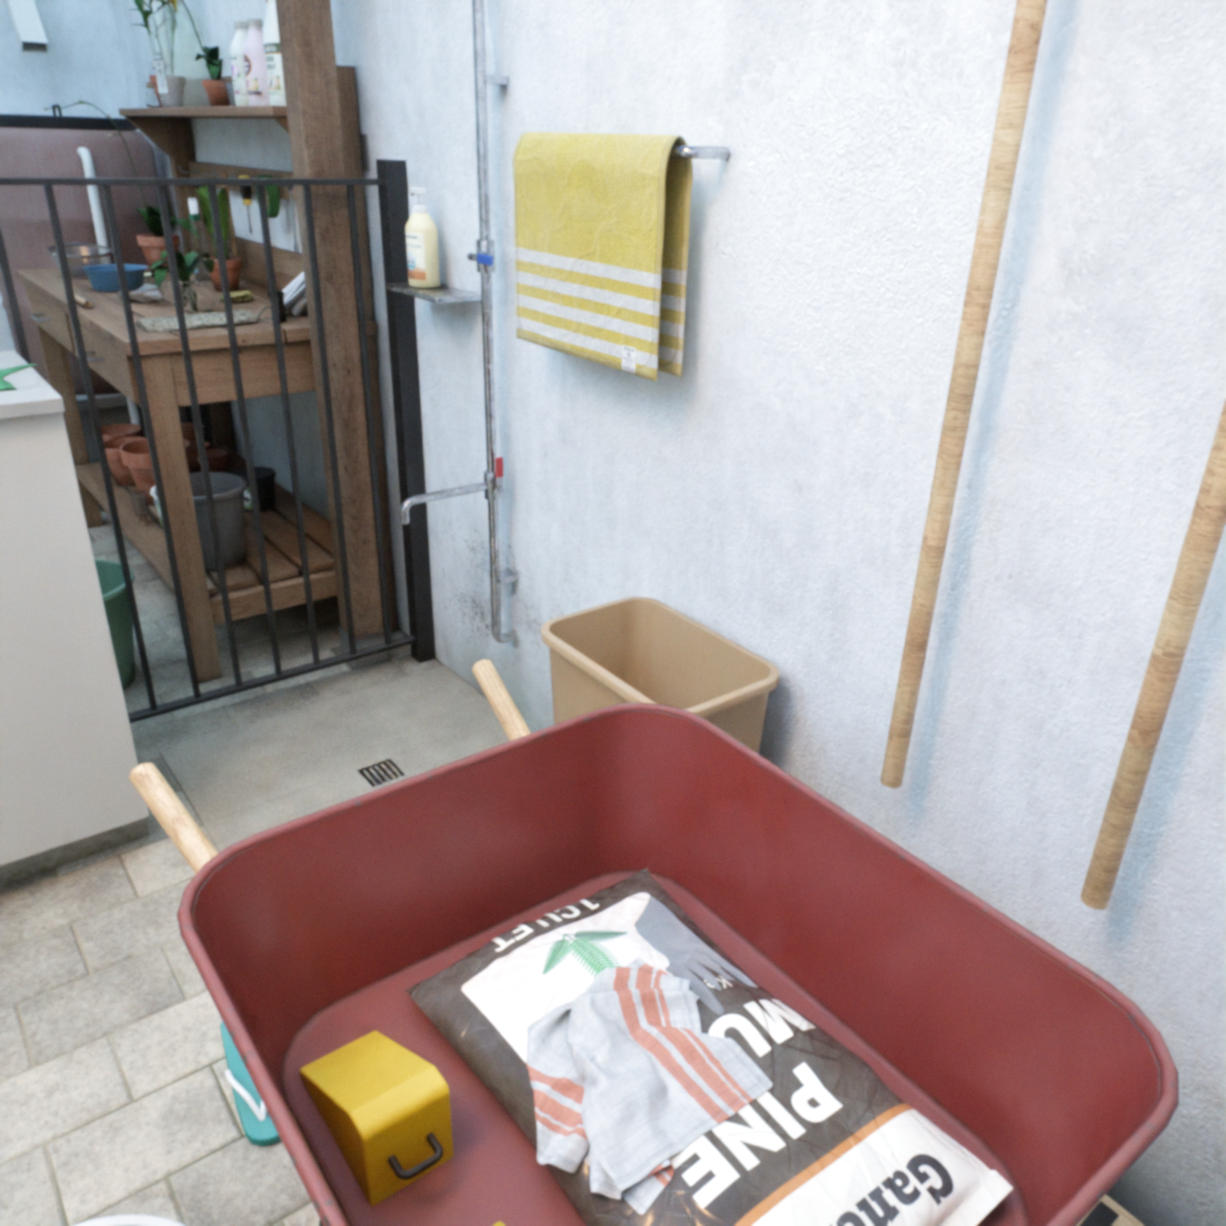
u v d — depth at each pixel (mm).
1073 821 1259
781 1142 941
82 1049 1558
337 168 2199
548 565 2146
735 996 1084
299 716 2451
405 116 2173
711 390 1602
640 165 1466
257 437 3561
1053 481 1170
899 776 1376
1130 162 1019
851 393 1377
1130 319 1056
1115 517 1121
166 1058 1547
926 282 1241
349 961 1164
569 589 2101
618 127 1629
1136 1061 870
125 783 1888
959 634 1330
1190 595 1000
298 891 1109
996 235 1079
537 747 1273
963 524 1283
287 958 1111
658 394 1711
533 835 1294
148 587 3127
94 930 1788
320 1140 1004
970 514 1271
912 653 1297
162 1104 1474
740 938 1274
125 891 1882
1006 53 1093
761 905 1245
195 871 1275
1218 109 946
